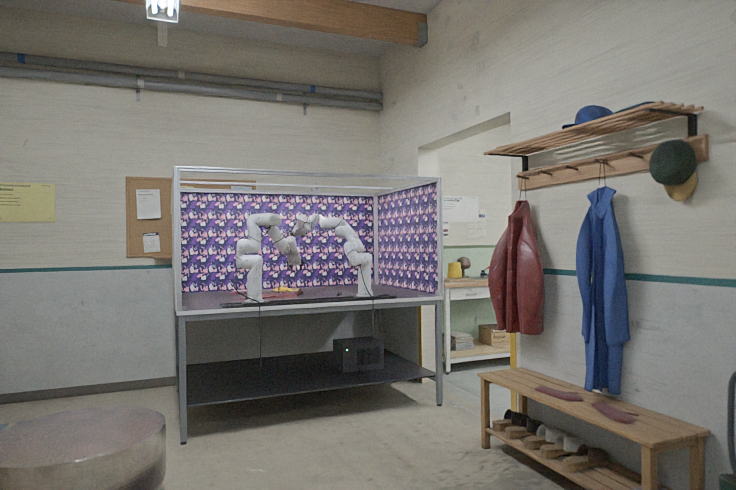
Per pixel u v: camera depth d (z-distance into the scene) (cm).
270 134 487.9
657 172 215.3
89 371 429.4
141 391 436.6
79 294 426.8
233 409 385.5
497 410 375.0
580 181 276.8
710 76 210.4
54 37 420.6
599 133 258.7
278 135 490.9
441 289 386.2
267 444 316.9
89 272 429.7
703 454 212.3
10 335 408.3
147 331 446.4
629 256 248.3
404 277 448.6
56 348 420.3
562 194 289.4
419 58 446.9
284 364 430.1
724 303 206.3
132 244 441.2
